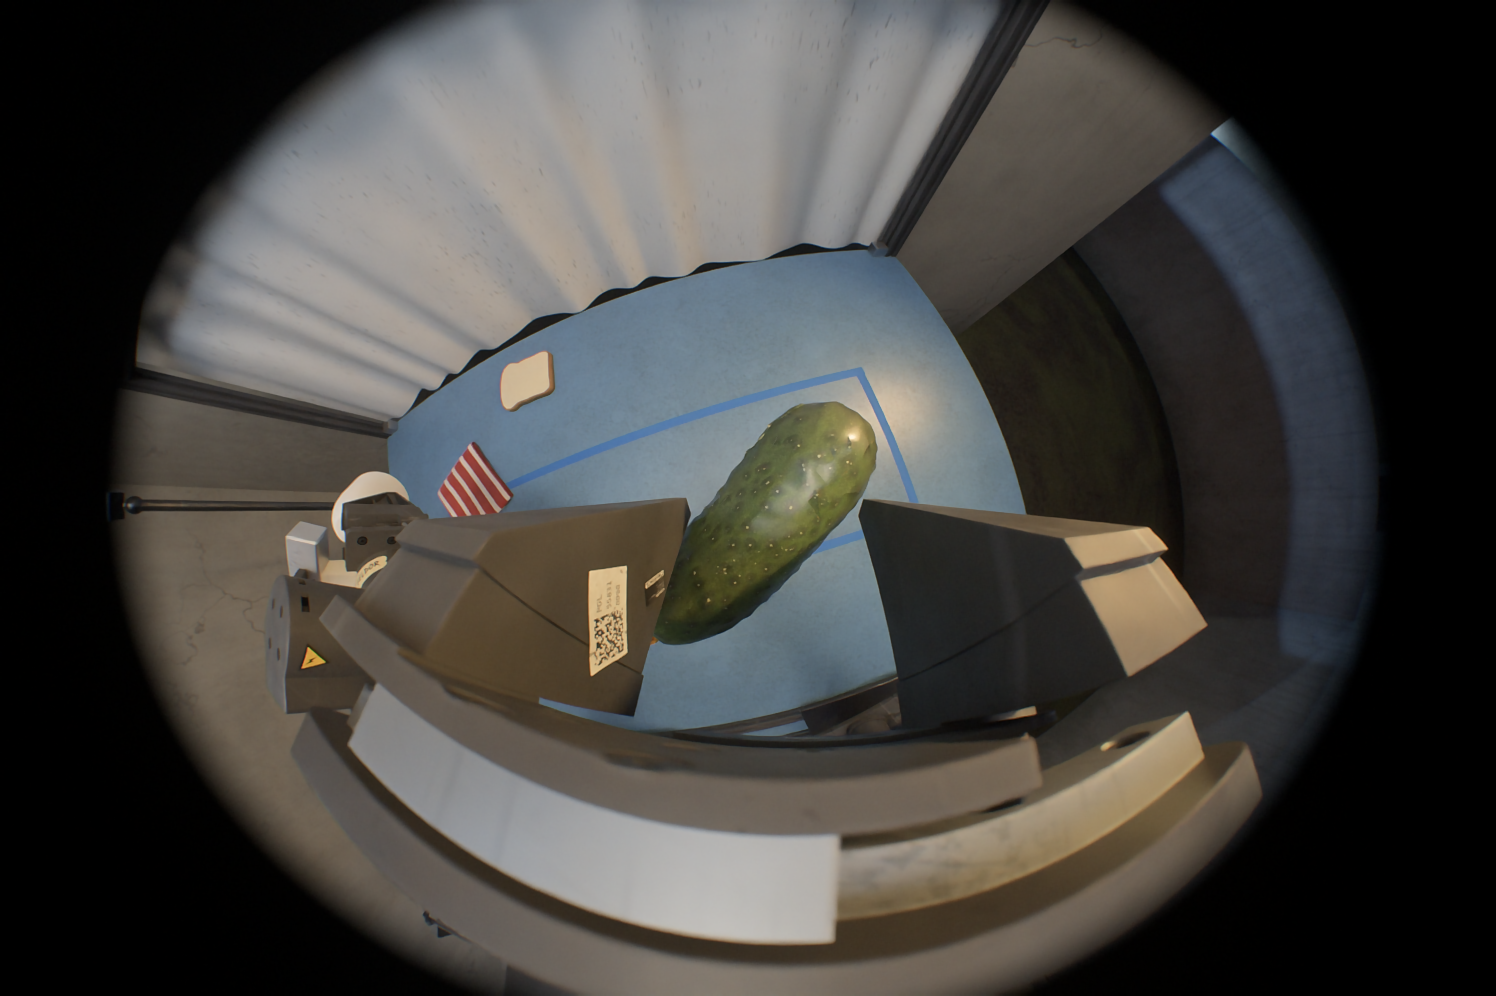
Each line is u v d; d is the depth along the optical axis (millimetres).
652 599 80
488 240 213
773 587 106
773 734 393
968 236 482
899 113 129
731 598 99
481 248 221
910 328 430
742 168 229
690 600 100
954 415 423
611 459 414
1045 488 1323
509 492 404
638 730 390
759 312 428
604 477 413
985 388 1347
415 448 412
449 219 149
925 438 420
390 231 104
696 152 195
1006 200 320
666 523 95
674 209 279
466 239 193
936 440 420
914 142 177
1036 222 372
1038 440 1337
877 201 320
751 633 403
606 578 57
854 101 122
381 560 115
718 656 401
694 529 114
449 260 205
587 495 411
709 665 400
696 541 109
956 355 429
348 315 150
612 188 222
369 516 117
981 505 416
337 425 266
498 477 405
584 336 424
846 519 413
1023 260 569
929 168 213
